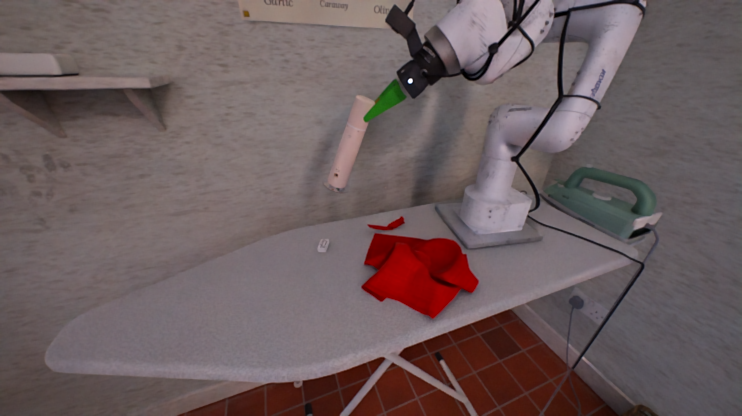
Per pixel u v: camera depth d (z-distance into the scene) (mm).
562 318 1244
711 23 696
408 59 736
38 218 606
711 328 791
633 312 971
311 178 799
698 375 835
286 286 490
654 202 612
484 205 608
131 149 607
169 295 467
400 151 866
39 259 644
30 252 631
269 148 715
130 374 365
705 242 772
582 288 1132
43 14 470
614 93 914
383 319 429
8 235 600
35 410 832
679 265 833
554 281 510
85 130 563
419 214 729
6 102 448
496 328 1415
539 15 390
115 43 519
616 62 426
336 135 764
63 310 720
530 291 488
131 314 432
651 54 812
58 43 493
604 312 1057
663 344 905
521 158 1088
